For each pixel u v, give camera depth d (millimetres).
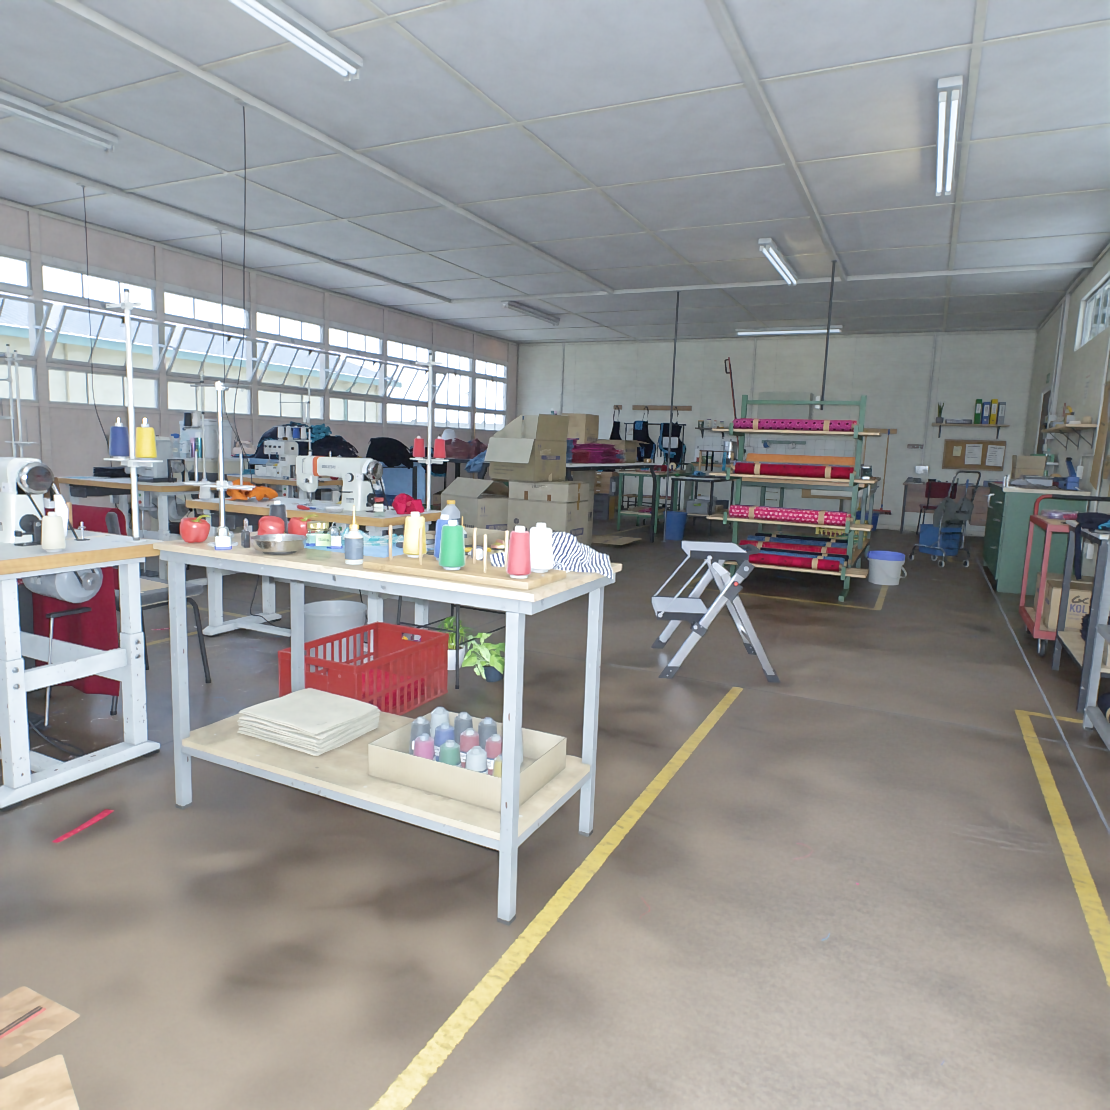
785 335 12121
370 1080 1327
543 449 6408
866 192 5416
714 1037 1453
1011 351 10829
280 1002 1501
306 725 2171
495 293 9586
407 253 7692
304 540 2060
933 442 11390
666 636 4253
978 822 2356
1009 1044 1463
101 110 4503
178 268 7844
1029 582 6426
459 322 12035
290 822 2200
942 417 11155
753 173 5128
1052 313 9319
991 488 7846
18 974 1551
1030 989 1618
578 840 2160
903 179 5136
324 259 7998
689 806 2391
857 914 1860
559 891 1910
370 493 3852
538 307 10455
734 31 3354
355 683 2801
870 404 11718
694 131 4487
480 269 8284
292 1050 1385
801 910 1868
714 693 3513
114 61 3896
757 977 1624
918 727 3168
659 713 3220
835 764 2757
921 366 11353
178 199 6180
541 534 1777
